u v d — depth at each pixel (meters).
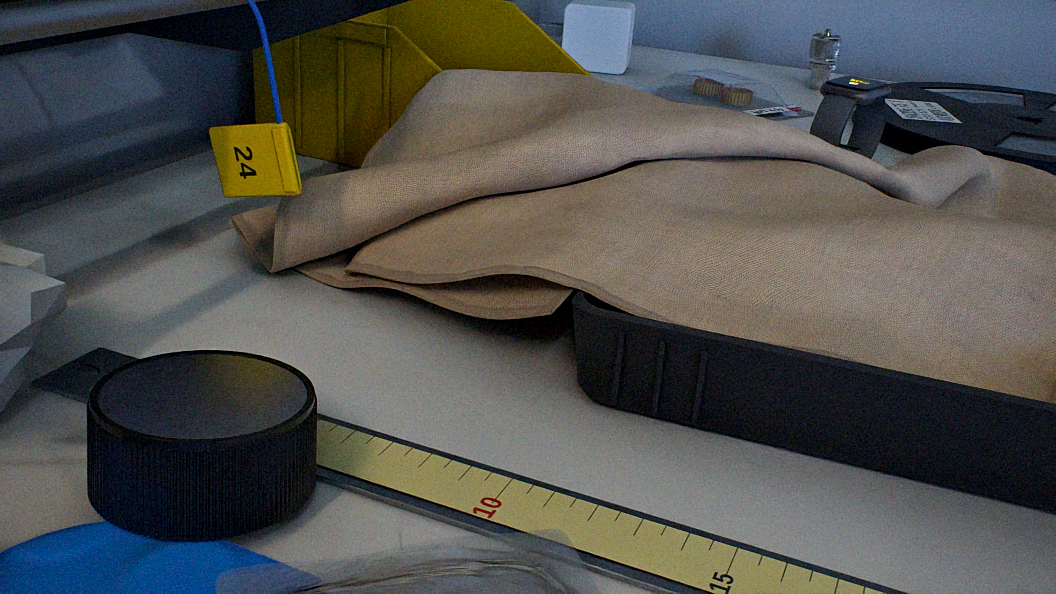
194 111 0.460
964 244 0.267
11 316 0.224
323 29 0.415
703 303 0.263
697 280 0.270
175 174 0.410
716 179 0.322
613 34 0.632
